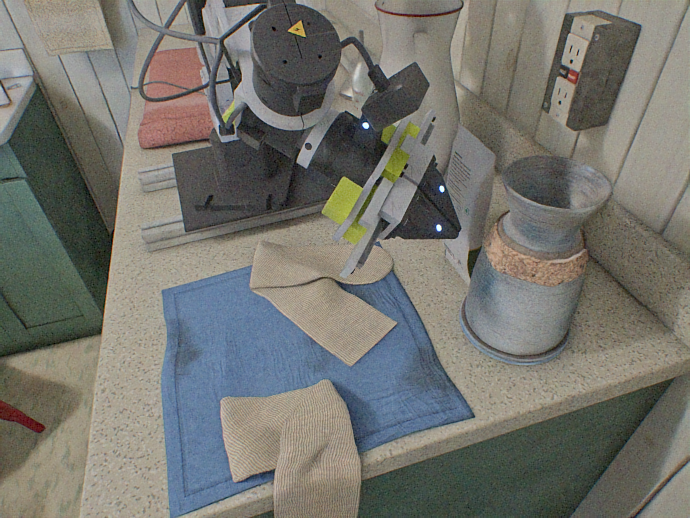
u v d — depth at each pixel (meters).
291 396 0.462
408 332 0.526
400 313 0.548
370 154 0.396
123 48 1.512
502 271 0.439
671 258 0.499
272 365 0.497
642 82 0.508
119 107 1.621
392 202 0.396
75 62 1.497
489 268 0.454
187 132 0.865
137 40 1.510
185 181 0.714
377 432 0.436
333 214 0.381
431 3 0.672
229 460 0.410
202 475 0.410
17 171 1.250
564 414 0.517
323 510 0.438
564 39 0.538
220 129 0.398
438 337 0.522
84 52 1.487
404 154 0.405
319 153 0.392
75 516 1.259
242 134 0.398
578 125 0.551
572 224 0.392
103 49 1.420
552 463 0.614
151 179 0.749
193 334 0.530
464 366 0.492
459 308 0.554
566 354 0.501
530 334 0.461
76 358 1.656
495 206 0.709
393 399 0.463
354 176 0.400
